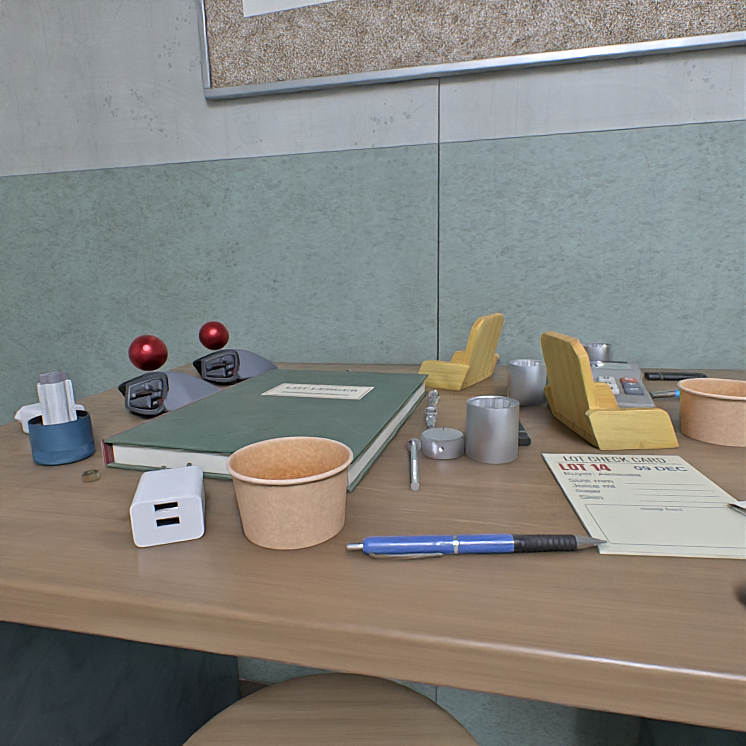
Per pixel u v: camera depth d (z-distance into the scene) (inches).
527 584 9.95
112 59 32.99
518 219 29.84
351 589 9.93
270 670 40.84
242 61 30.74
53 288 37.60
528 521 12.38
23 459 17.44
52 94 34.38
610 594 9.59
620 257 29.11
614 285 29.49
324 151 31.38
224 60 30.96
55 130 34.89
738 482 14.25
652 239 28.58
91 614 10.13
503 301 31.00
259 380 24.50
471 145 29.53
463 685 8.66
